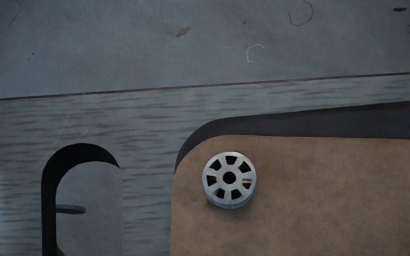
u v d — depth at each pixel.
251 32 1.277
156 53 1.275
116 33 1.285
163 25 1.285
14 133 0.461
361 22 1.275
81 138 0.459
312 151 0.449
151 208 0.449
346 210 0.442
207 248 0.440
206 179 0.437
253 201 0.445
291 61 1.264
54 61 1.278
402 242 0.437
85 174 1.237
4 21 1.297
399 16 1.275
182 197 0.446
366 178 0.445
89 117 0.462
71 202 1.228
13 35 1.291
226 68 1.266
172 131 0.458
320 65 1.261
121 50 1.278
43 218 0.458
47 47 1.284
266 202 0.444
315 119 0.455
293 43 1.271
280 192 0.445
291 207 0.443
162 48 1.277
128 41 1.281
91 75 1.271
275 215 0.442
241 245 0.439
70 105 0.464
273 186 0.446
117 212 1.222
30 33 1.290
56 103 0.464
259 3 1.287
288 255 0.437
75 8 1.297
